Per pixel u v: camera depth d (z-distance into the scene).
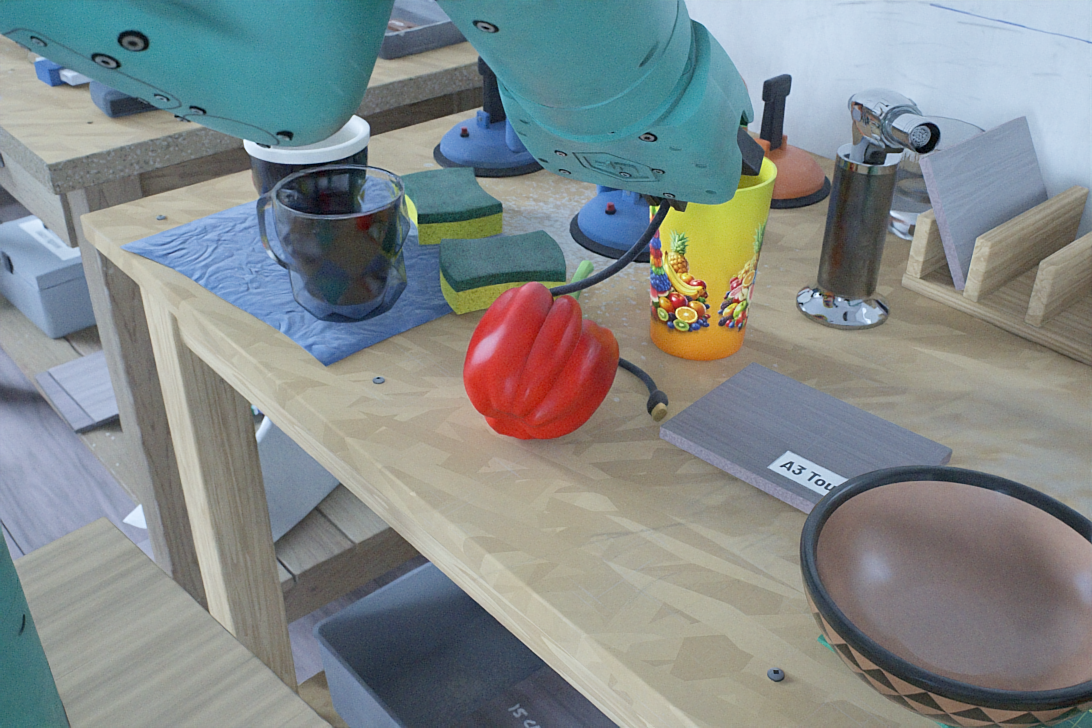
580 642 0.524
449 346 0.741
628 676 0.502
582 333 0.630
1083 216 0.881
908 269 0.815
